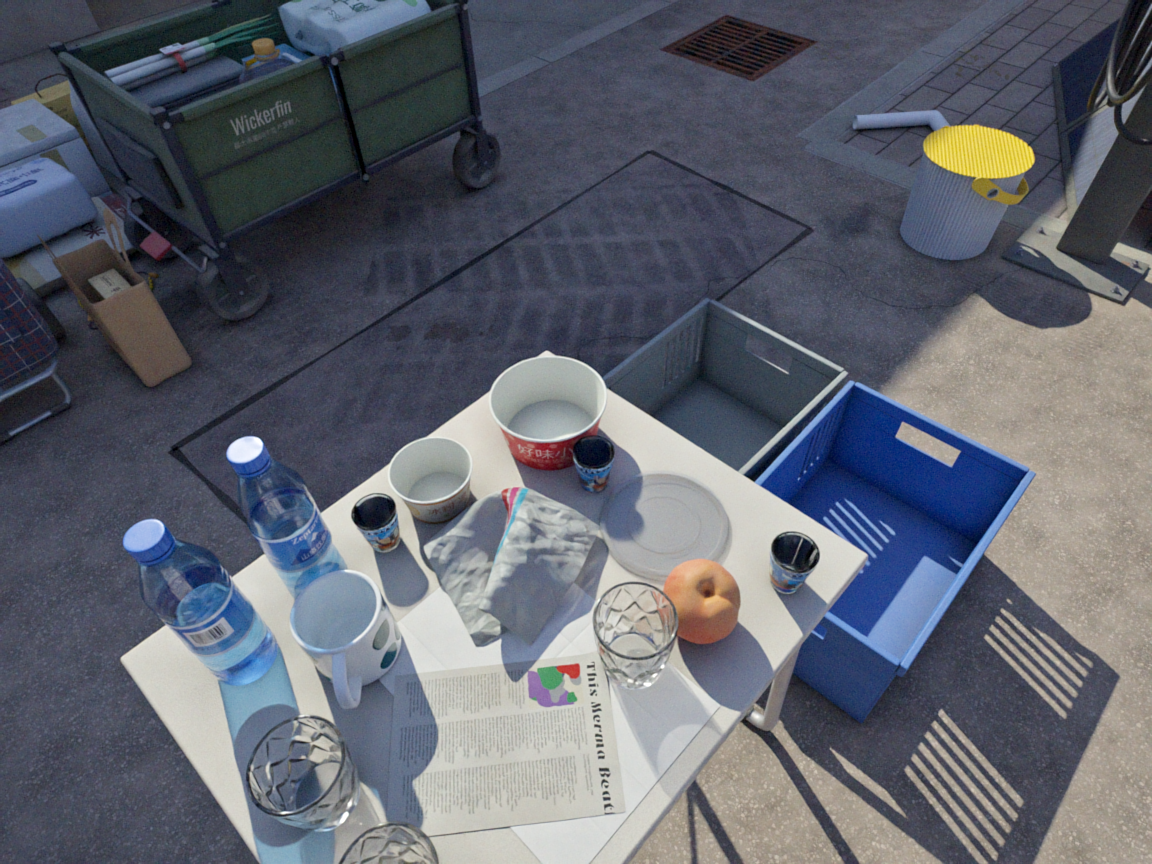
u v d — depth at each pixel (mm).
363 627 770
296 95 1755
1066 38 2924
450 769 684
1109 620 1356
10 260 2023
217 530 1545
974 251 2038
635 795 665
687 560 820
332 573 722
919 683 1290
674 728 702
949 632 1349
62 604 1445
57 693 1330
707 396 1732
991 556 1448
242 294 1920
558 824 652
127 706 1309
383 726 713
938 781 1188
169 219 2120
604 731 701
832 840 1138
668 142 2523
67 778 1235
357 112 1898
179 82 1835
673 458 915
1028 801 1166
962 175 1877
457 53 2025
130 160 1786
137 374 1822
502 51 3039
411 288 2051
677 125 2597
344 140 1905
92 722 1294
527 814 657
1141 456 1594
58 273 2057
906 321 1897
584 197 2318
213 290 1871
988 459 1318
